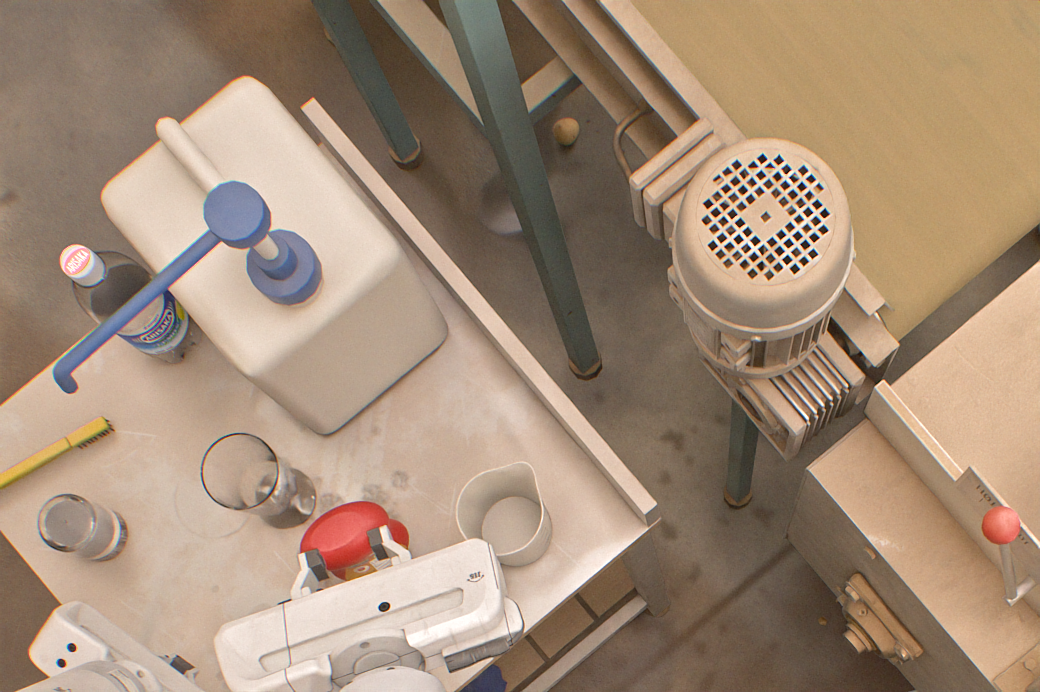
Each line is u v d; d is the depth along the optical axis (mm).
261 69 2379
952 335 1288
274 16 2383
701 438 2349
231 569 1437
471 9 1185
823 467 1298
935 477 1249
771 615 2336
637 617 2336
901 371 2353
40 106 2377
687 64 1261
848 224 1008
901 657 1462
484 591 897
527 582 1435
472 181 2369
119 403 1444
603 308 2359
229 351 1191
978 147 1260
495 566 909
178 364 1446
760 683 2331
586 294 2360
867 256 1256
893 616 1447
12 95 2378
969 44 1263
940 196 1258
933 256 1258
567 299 1960
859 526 1296
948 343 1289
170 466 1441
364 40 1978
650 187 1089
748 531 2342
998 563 1276
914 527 1296
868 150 1259
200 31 2382
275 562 1437
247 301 1187
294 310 1187
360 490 1440
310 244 1189
